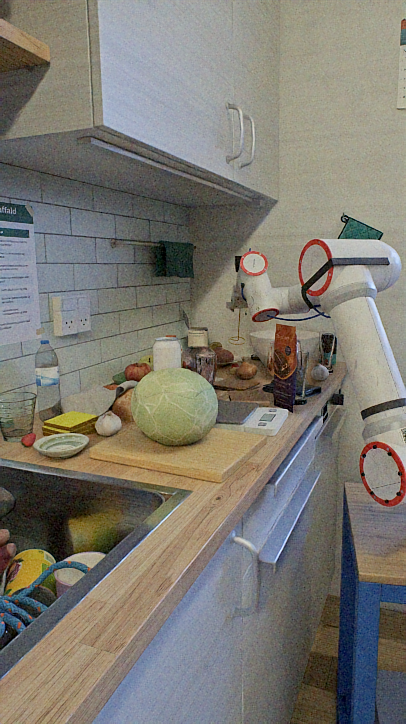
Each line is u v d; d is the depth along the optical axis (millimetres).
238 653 843
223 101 1250
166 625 582
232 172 1333
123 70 844
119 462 866
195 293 1936
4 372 1092
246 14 1365
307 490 1189
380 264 1036
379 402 939
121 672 445
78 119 816
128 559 583
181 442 872
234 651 822
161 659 575
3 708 387
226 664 788
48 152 976
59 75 816
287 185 1738
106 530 798
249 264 1435
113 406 1117
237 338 1901
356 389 982
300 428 1078
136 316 1582
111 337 1461
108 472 833
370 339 971
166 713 595
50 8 802
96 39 783
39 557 783
